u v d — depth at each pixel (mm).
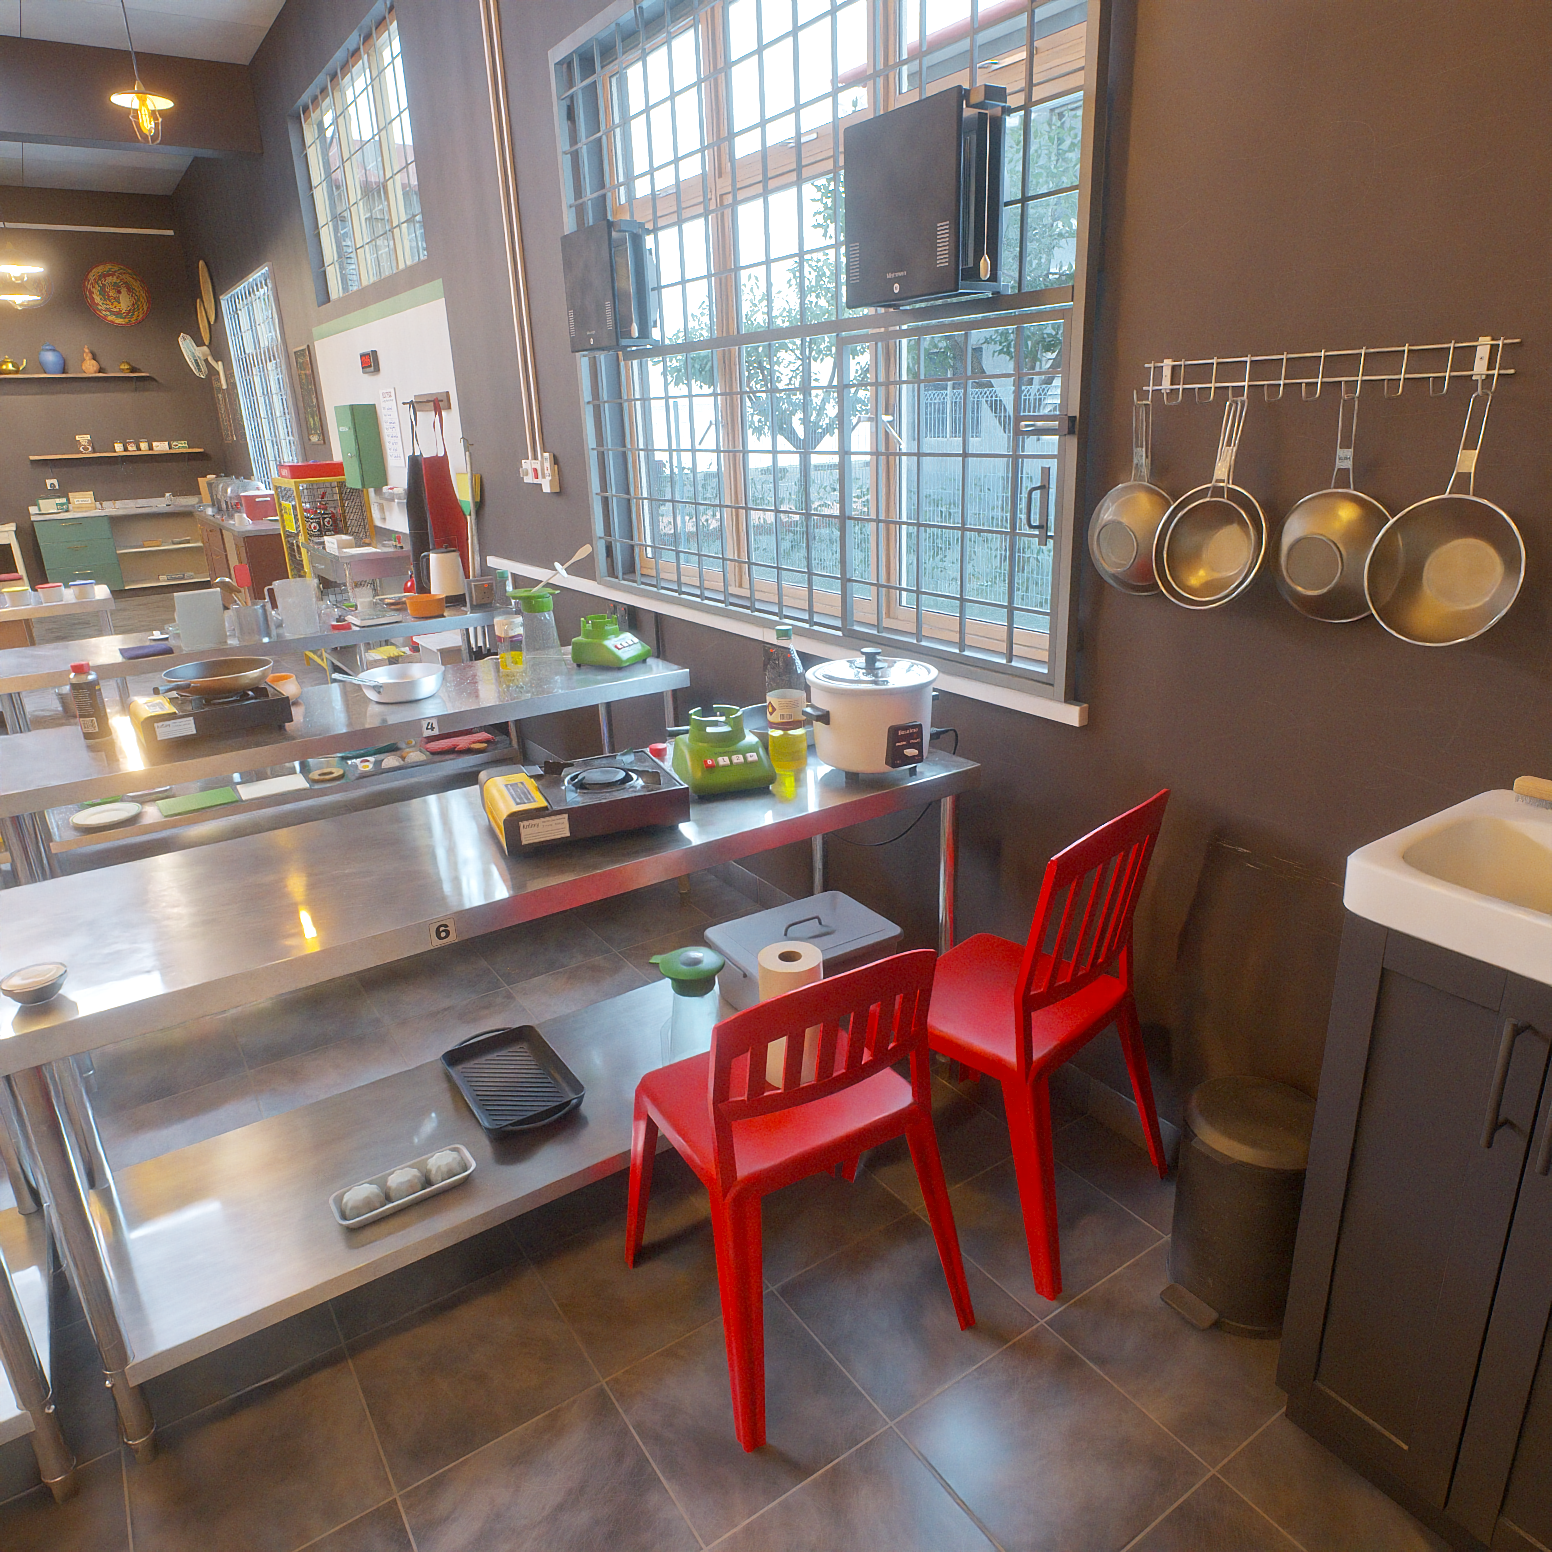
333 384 6741
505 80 3795
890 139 2058
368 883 1826
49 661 3754
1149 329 1880
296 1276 1784
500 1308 1958
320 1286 1770
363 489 6571
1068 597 2099
